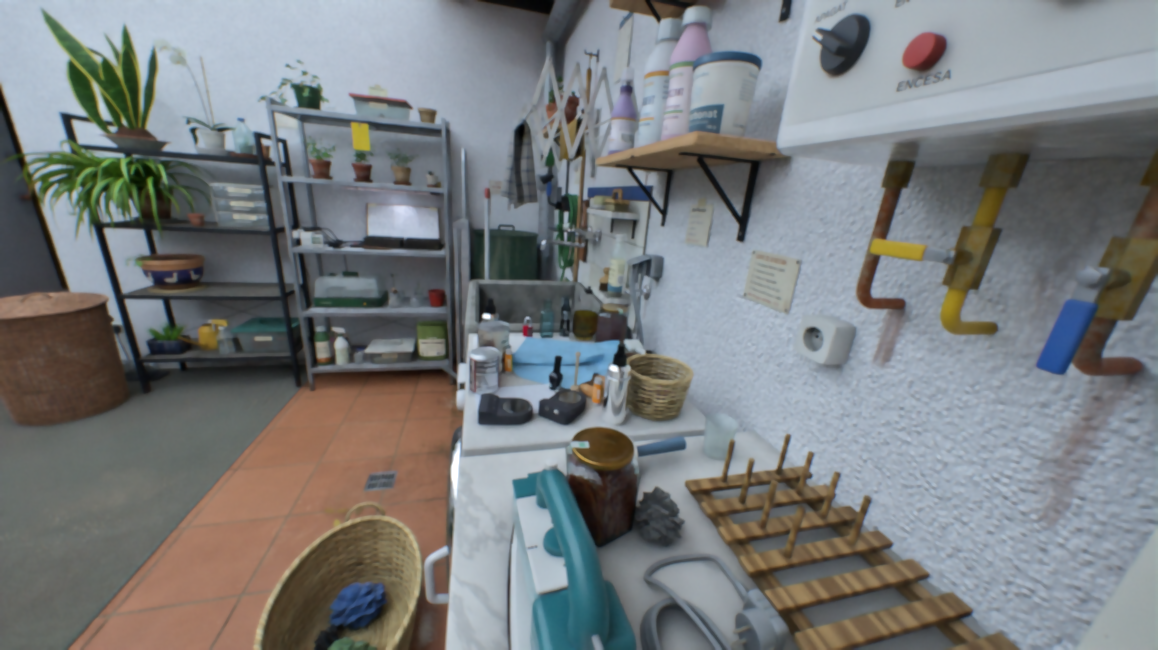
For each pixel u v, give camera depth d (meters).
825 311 0.632
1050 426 0.383
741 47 0.829
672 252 1.130
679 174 1.087
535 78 2.586
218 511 1.532
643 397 0.841
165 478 1.668
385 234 2.608
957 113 0.288
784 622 0.387
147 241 2.303
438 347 2.638
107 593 1.204
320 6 2.209
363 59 2.333
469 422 0.758
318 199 2.501
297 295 2.261
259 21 2.167
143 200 1.970
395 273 2.755
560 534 0.342
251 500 1.596
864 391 0.570
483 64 2.489
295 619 1.102
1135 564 0.238
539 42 2.526
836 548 0.487
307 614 1.149
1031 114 0.252
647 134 0.938
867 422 0.566
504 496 0.567
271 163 2.199
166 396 2.265
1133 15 0.210
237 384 2.453
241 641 1.112
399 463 1.875
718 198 0.913
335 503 1.614
